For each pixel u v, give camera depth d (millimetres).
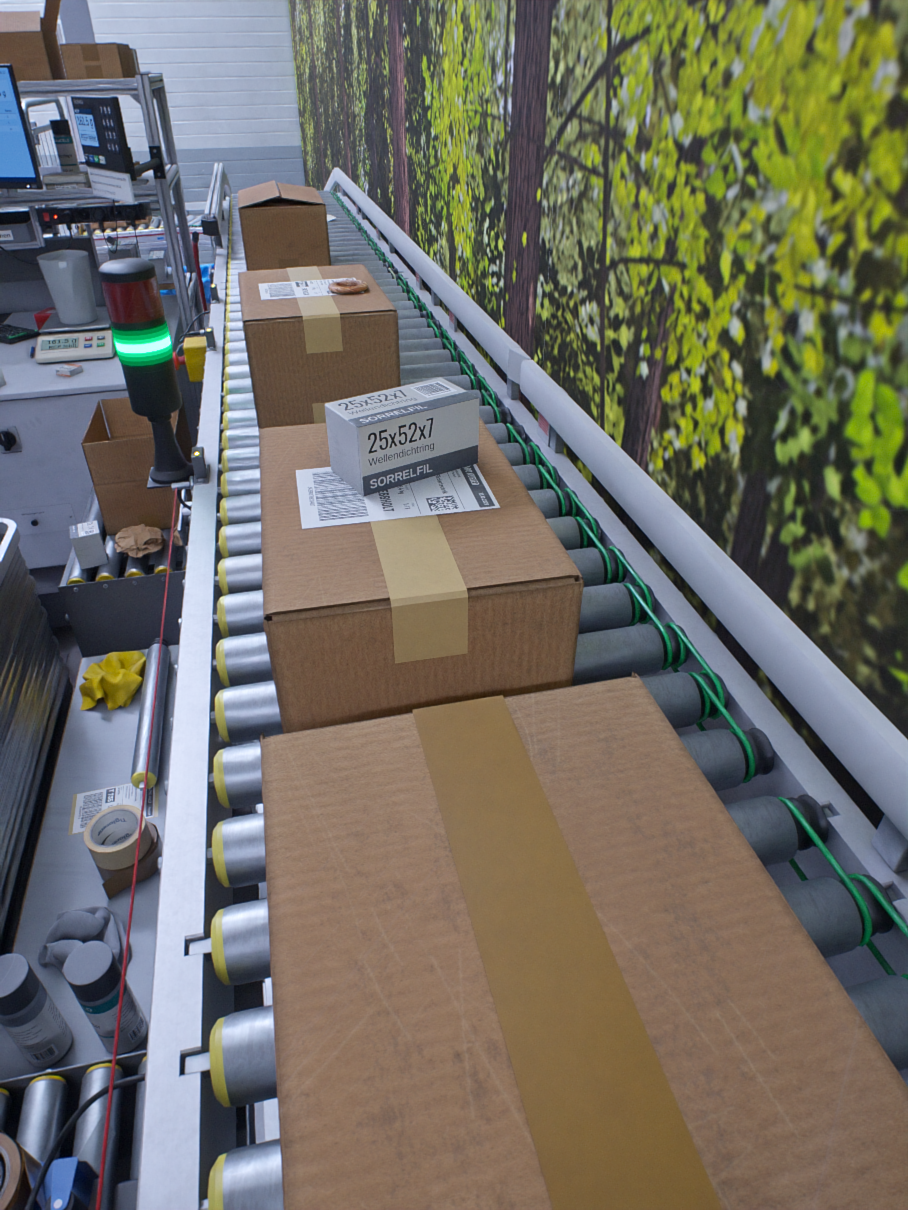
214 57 5966
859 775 536
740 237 749
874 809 673
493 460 660
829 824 580
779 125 669
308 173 6089
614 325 1055
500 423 1170
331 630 491
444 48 1697
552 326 1287
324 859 333
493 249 1550
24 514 2488
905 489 590
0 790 1362
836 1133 244
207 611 800
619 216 994
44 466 2420
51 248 2920
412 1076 260
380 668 517
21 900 1375
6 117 2120
